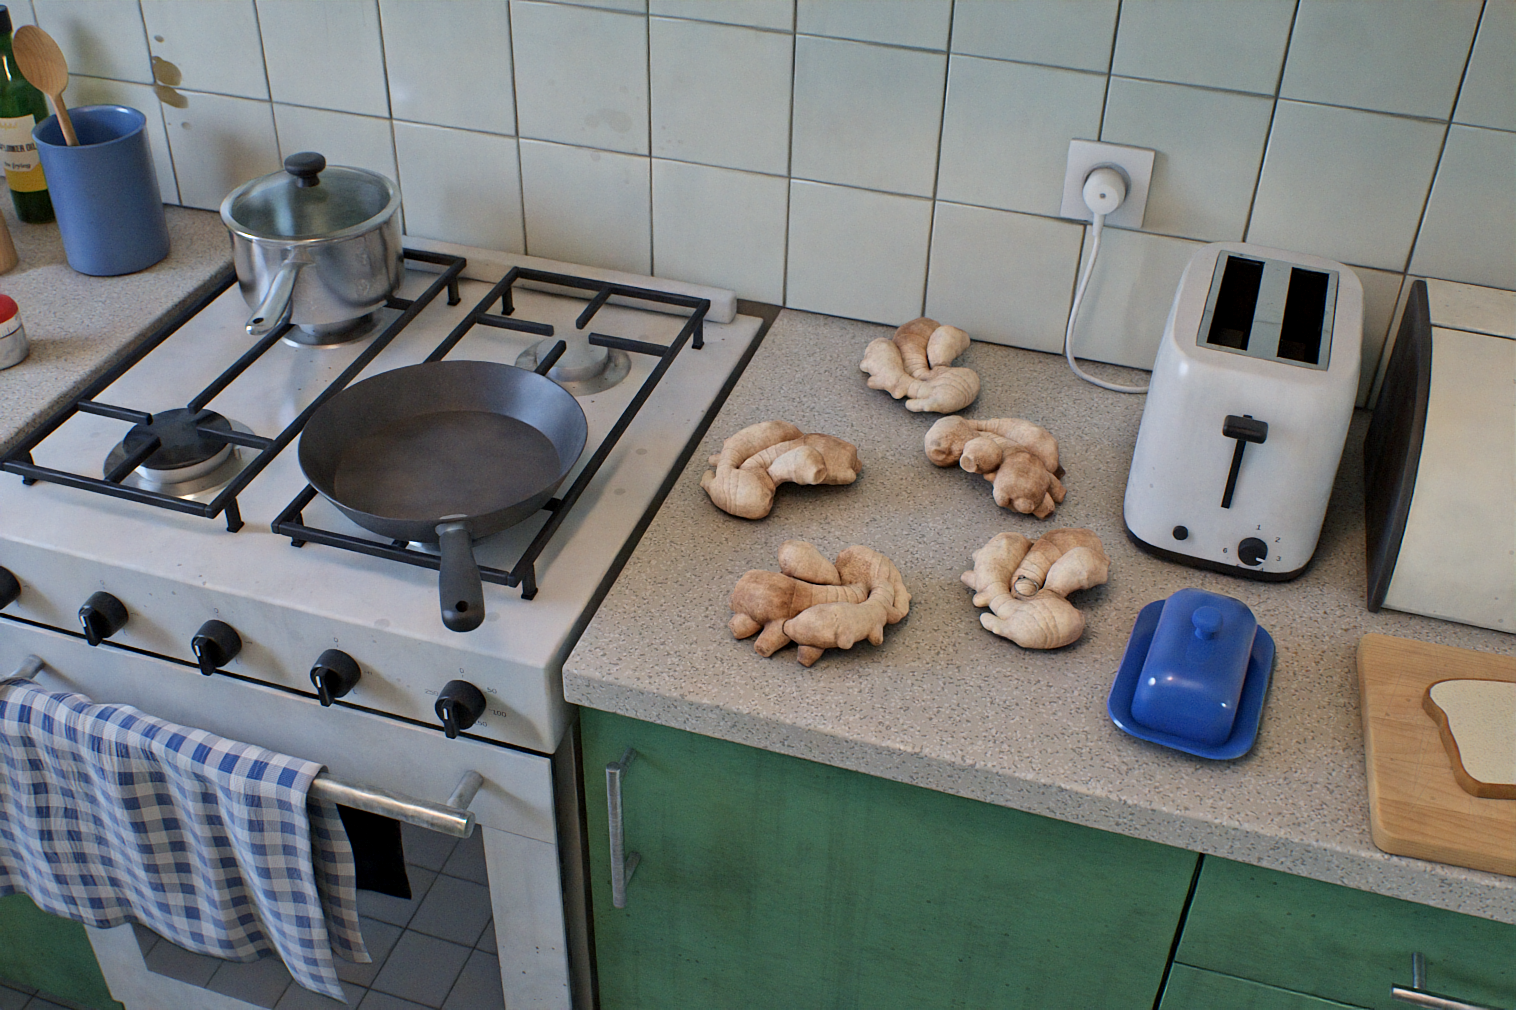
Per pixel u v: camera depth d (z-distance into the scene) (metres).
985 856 1.189
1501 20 1.264
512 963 1.430
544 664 1.192
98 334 1.568
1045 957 1.236
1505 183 1.338
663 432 1.456
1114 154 1.423
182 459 1.360
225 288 1.596
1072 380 1.537
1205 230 1.448
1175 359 1.216
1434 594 1.230
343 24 1.602
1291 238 1.427
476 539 1.311
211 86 1.697
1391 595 1.242
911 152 1.494
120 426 1.444
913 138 1.485
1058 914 1.202
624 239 1.650
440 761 1.287
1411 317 1.317
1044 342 1.569
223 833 1.346
